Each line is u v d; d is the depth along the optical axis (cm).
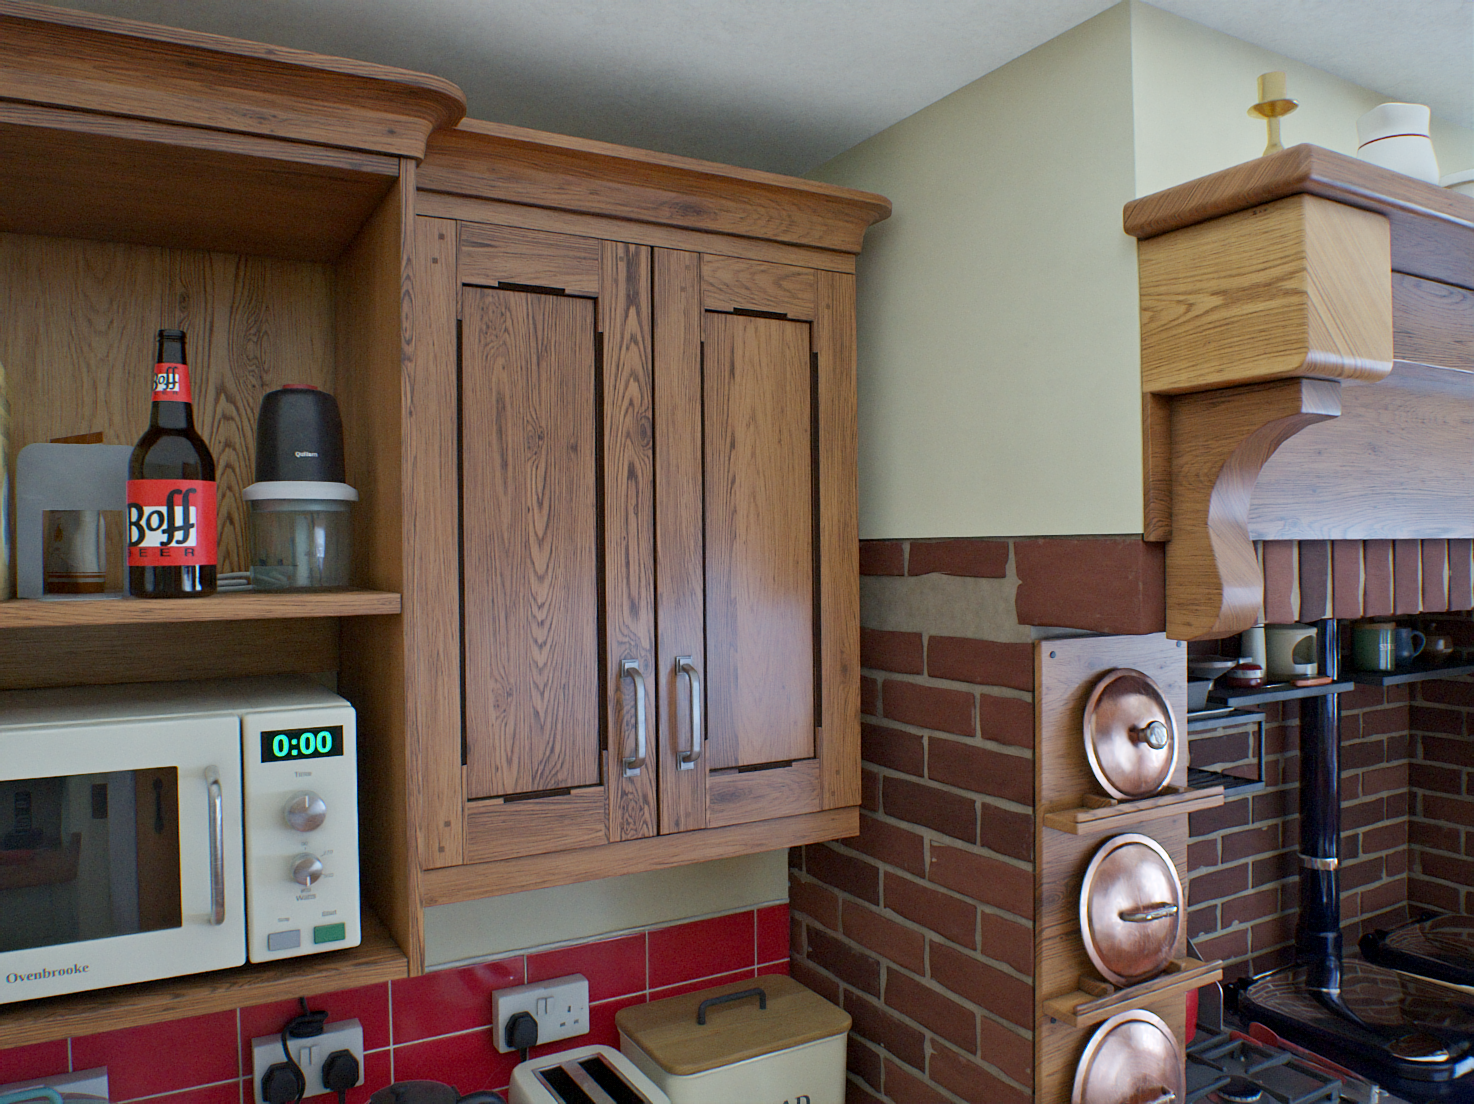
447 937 163.0
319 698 122.7
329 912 115.3
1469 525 160.1
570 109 157.7
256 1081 145.3
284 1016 150.7
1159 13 127.9
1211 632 122.4
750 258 151.9
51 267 136.6
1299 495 138.5
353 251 141.8
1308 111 142.6
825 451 157.4
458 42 135.7
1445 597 159.7
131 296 141.2
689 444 146.6
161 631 141.3
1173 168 128.7
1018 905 143.4
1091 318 131.5
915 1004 162.1
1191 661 230.1
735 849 150.6
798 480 156.2
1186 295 119.5
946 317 154.7
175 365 111.7
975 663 150.3
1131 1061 143.3
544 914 170.6
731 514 150.7
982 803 149.4
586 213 139.7
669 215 144.2
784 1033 162.7
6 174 113.4
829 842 182.4
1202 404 122.2
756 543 152.7
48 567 128.7
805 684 156.6
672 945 180.9
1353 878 265.1
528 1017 162.7
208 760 109.6
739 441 151.4
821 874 183.9
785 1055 161.0
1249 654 231.6
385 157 117.3
